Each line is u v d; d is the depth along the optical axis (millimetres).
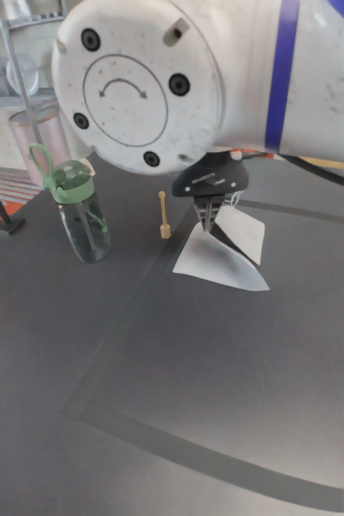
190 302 473
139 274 528
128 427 337
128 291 499
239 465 298
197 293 487
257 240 517
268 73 118
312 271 507
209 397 359
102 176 830
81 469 303
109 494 283
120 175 827
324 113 121
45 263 567
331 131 127
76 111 152
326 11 95
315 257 532
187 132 139
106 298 491
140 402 360
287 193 702
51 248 600
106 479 295
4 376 392
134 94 133
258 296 474
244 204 677
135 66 122
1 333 448
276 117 131
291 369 378
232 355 400
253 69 119
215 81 120
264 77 119
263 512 261
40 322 461
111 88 134
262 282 461
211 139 144
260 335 420
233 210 549
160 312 462
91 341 430
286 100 127
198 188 376
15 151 2446
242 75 122
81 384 381
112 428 337
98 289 507
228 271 518
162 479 293
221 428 330
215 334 427
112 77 129
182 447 317
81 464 307
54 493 283
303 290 477
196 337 425
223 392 363
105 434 332
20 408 357
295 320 435
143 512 269
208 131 138
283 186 728
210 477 292
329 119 122
